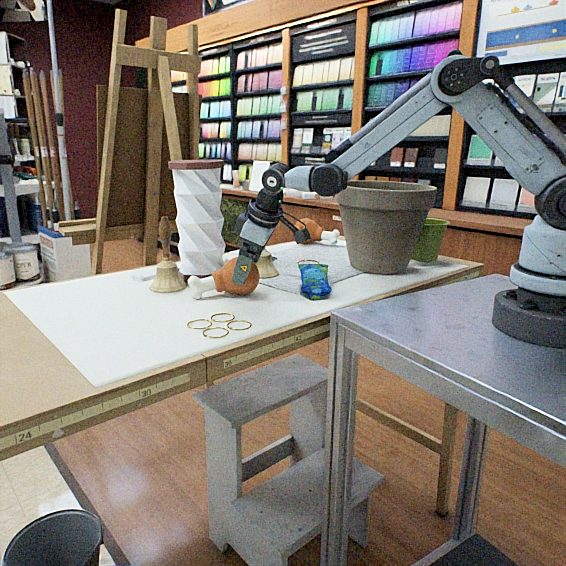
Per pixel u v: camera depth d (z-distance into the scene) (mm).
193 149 1833
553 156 679
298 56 3637
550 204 676
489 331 744
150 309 896
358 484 1299
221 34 4056
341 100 3415
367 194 1058
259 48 4033
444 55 2775
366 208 1070
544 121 634
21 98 5219
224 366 726
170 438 1897
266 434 1930
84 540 1257
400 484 1653
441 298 903
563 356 658
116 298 958
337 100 3432
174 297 968
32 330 791
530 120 2536
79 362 677
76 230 1687
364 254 1137
